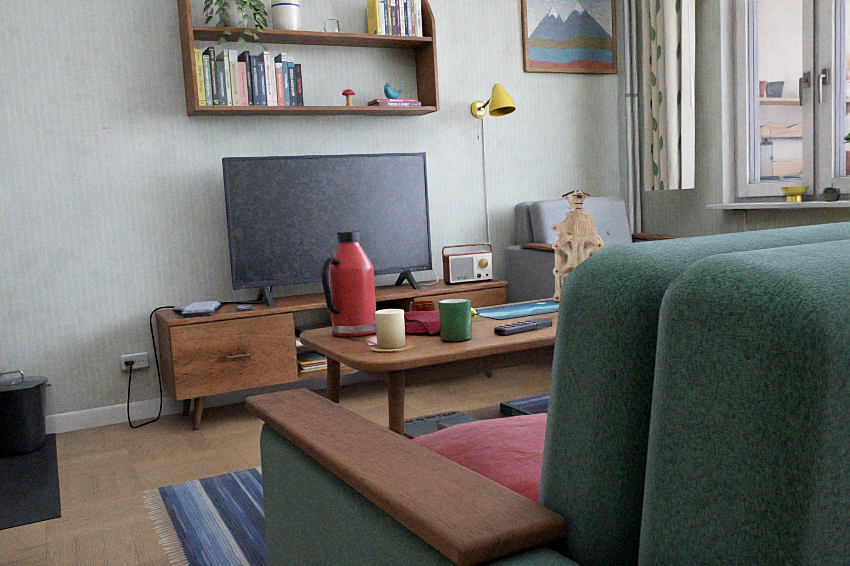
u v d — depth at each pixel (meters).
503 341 1.809
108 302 3.110
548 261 3.480
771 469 0.403
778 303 0.391
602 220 3.819
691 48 3.696
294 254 3.239
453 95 3.750
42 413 2.848
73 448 2.840
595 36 4.089
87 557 1.923
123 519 2.151
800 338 0.384
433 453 0.750
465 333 1.833
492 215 3.900
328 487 0.795
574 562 0.546
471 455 0.939
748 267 0.420
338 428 0.876
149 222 3.159
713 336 0.423
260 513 2.128
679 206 4.056
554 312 2.199
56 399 3.049
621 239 3.852
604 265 0.523
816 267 0.414
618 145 4.234
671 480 0.464
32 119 2.941
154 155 3.149
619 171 4.250
